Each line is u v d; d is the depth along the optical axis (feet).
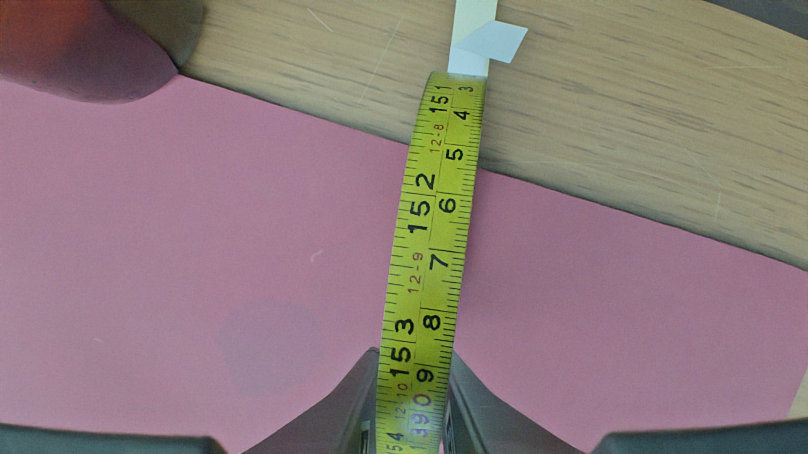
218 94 0.629
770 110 0.585
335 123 0.620
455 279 0.323
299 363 0.649
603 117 0.602
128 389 0.673
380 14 0.615
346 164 0.623
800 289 0.587
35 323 0.678
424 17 0.611
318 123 0.621
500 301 0.620
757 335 0.596
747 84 0.585
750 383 0.601
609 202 0.610
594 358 0.615
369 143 0.618
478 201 0.612
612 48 0.595
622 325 0.609
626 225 0.599
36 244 0.668
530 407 0.627
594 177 0.609
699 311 0.600
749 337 0.597
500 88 0.610
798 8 0.342
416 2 0.611
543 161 0.613
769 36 0.578
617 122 0.602
